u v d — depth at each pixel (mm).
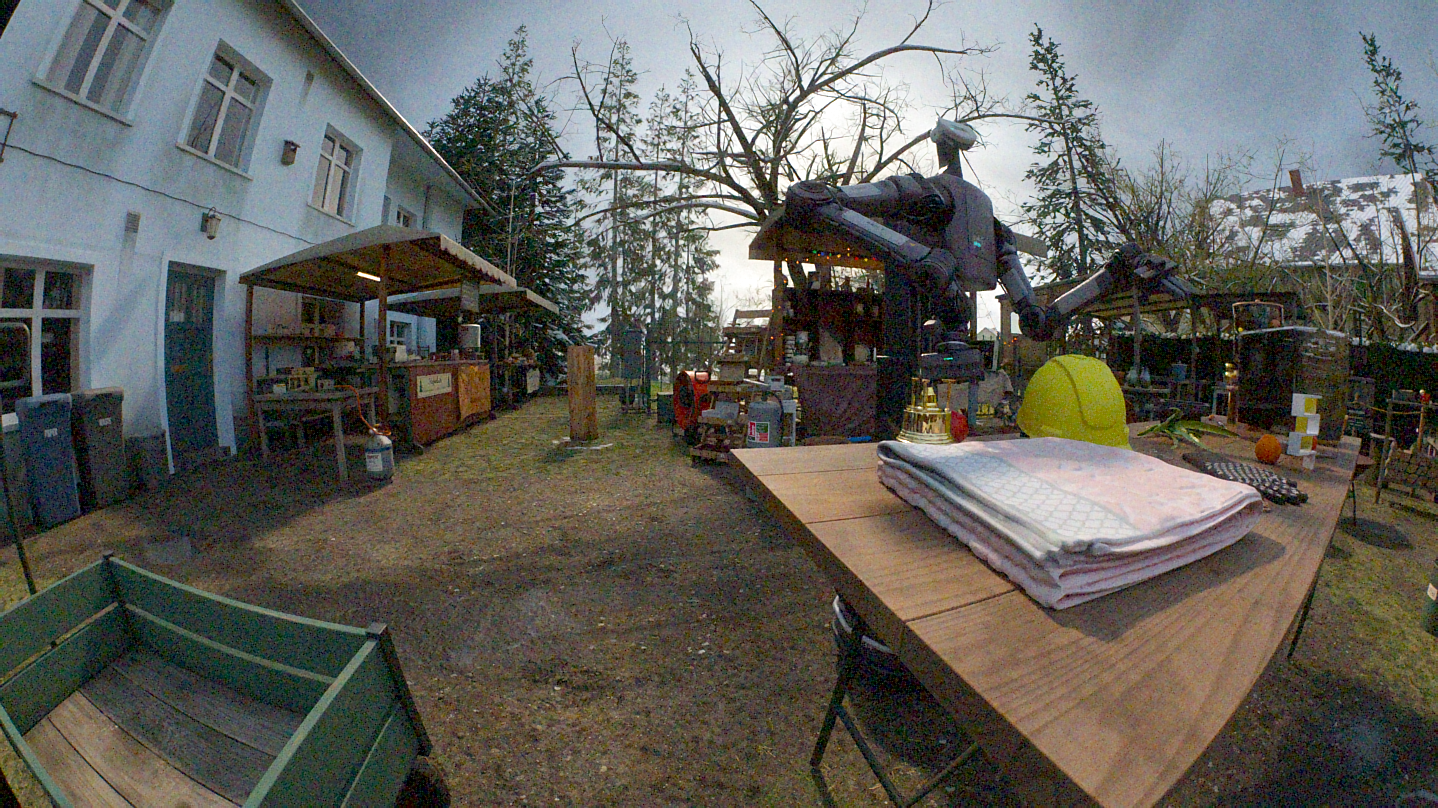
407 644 1120
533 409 7606
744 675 1184
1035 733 131
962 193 960
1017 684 166
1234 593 171
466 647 1181
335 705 320
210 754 236
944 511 375
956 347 721
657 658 1257
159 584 340
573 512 2560
